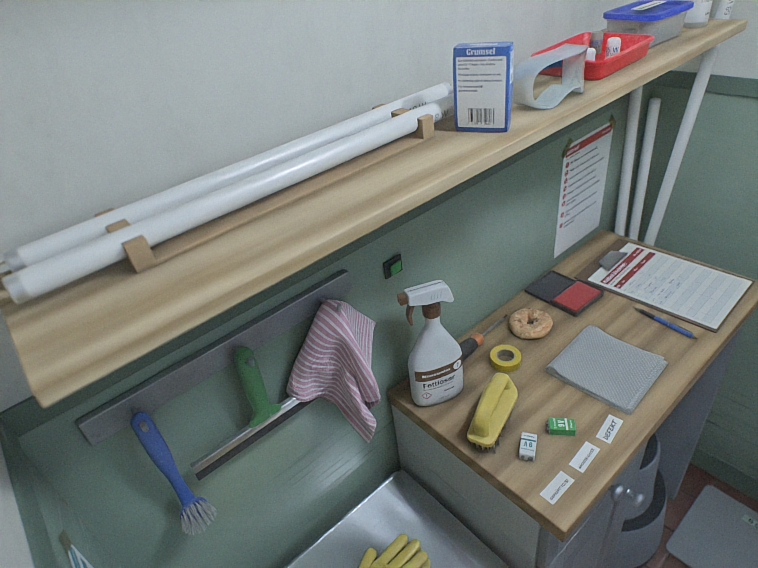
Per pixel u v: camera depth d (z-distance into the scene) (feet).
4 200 1.618
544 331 3.584
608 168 4.313
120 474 2.292
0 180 1.592
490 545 3.310
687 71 4.044
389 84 2.448
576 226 4.324
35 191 1.664
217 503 2.767
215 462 2.498
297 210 1.790
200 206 1.663
